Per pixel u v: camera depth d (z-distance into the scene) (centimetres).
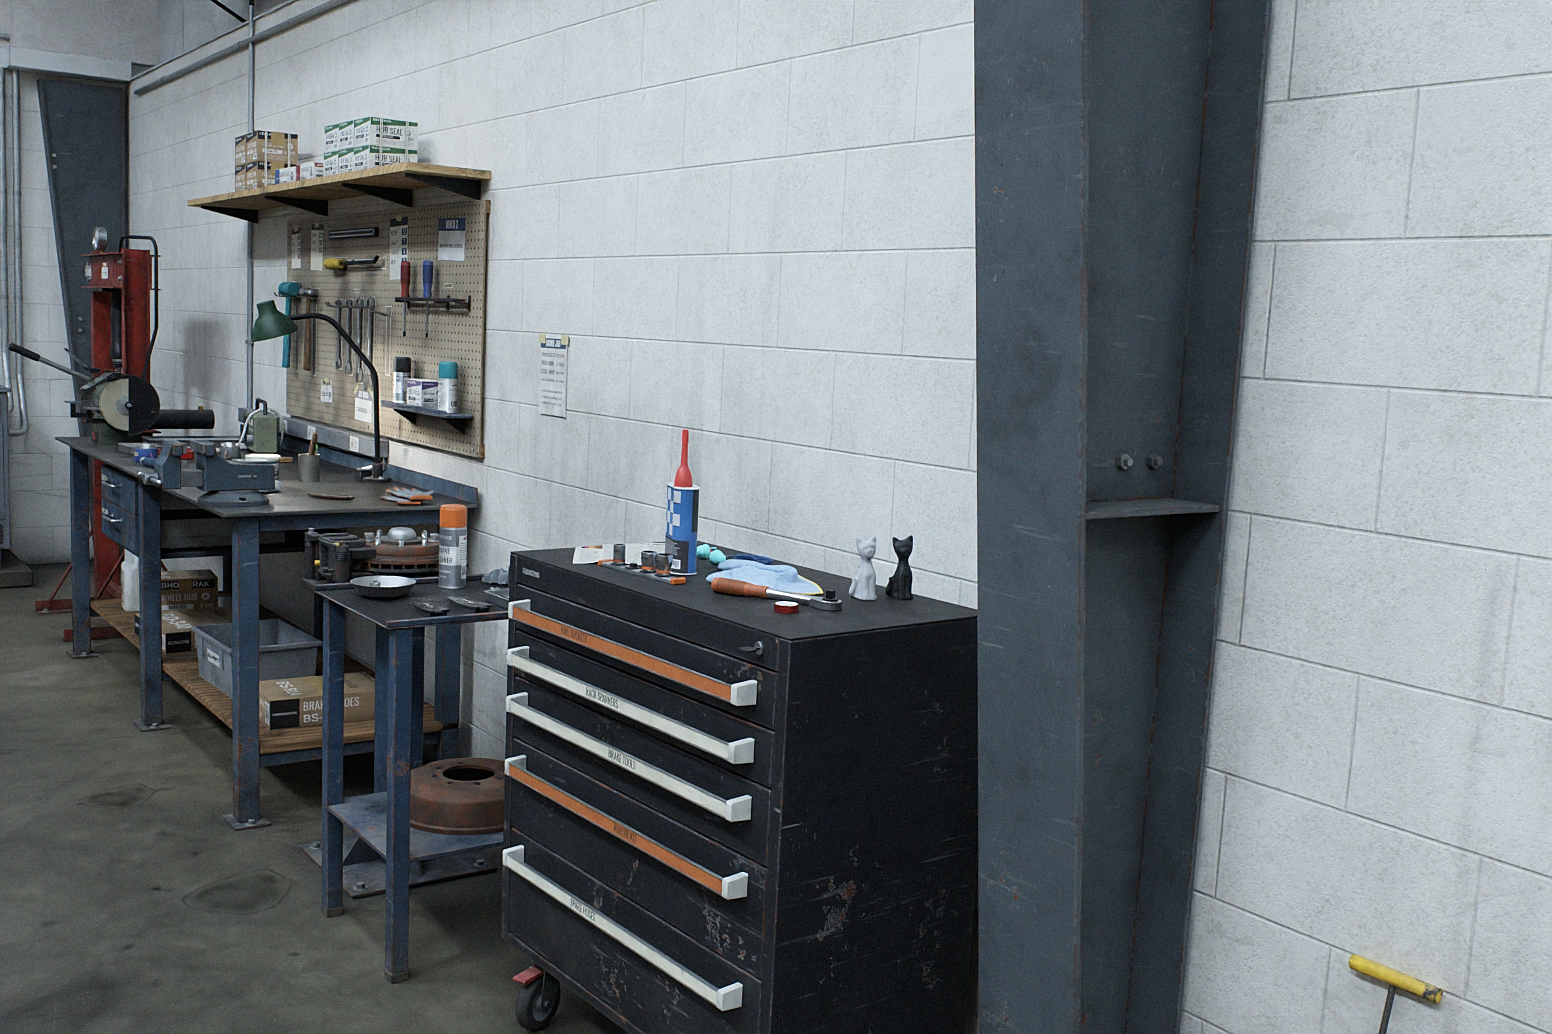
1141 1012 231.7
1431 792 194.9
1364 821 203.2
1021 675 210.0
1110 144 204.3
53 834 390.9
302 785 442.3
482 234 422.0
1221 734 222.3
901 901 244.1
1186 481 220.8
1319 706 208.3
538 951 288.9
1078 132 187.5
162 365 737.3
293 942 332.0
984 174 202.2
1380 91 196.9
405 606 324.9
